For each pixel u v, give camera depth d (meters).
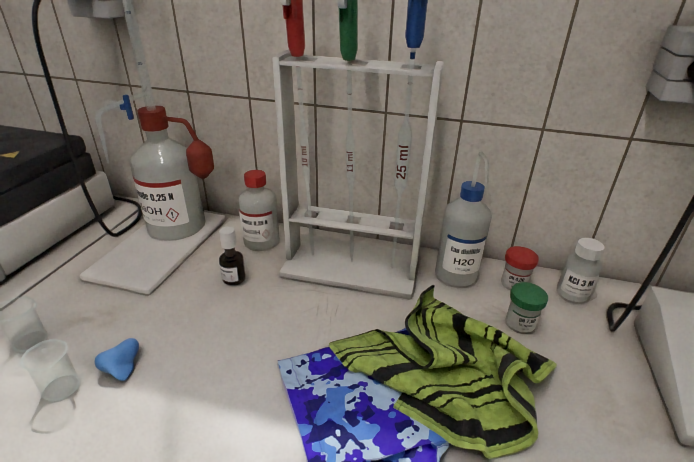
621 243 0.716
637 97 0.603
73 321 0.632
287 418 0.509
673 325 0.560
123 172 0.923
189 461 0.464
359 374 0.553
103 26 0.761
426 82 0.666
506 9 0.590
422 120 0.698
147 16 0.730
